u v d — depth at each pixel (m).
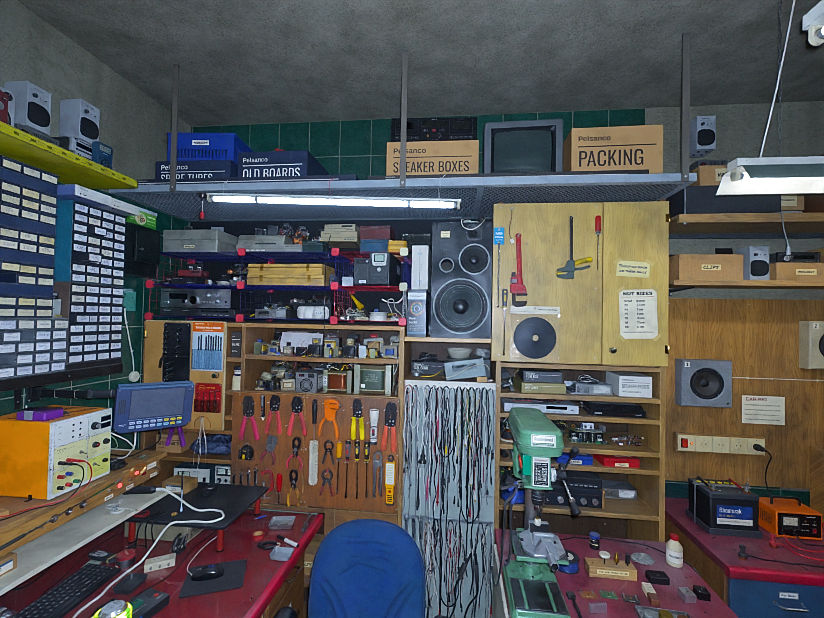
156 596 1.362
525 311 1.939
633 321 1.881
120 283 1.873
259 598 1.417
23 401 1.612
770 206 1.867
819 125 2.150
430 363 2.248
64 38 1.755
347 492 2.026
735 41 1.714
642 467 1.917
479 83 2.056
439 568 1.908
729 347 2.159
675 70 1.919
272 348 2.171
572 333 1.913
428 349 2.362
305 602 2.404
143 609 1.302
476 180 1.766
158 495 1.694
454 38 1.730
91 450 1.448
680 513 2.010
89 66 1.876
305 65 1.937
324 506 2.038
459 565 1.949
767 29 1.641
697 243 2.209
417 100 2.228
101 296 1.774
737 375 2.151
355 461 1.990
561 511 1.922
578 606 1.409
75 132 1.646
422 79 2.032
